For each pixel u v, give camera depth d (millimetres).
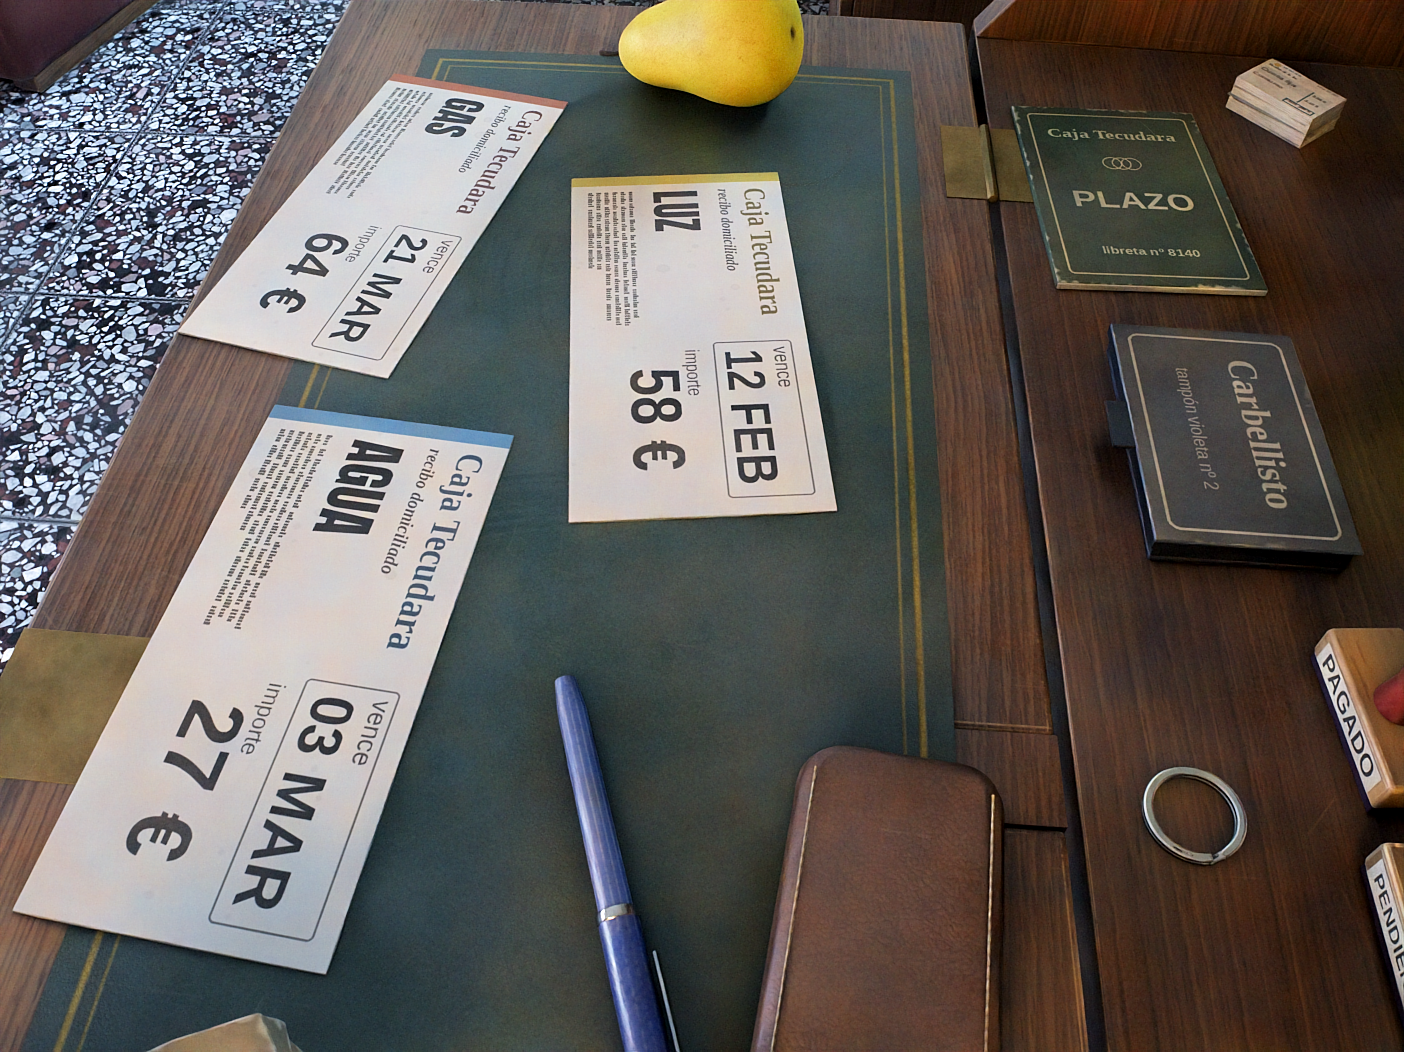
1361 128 600
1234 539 412
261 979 329
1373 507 441
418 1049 318
